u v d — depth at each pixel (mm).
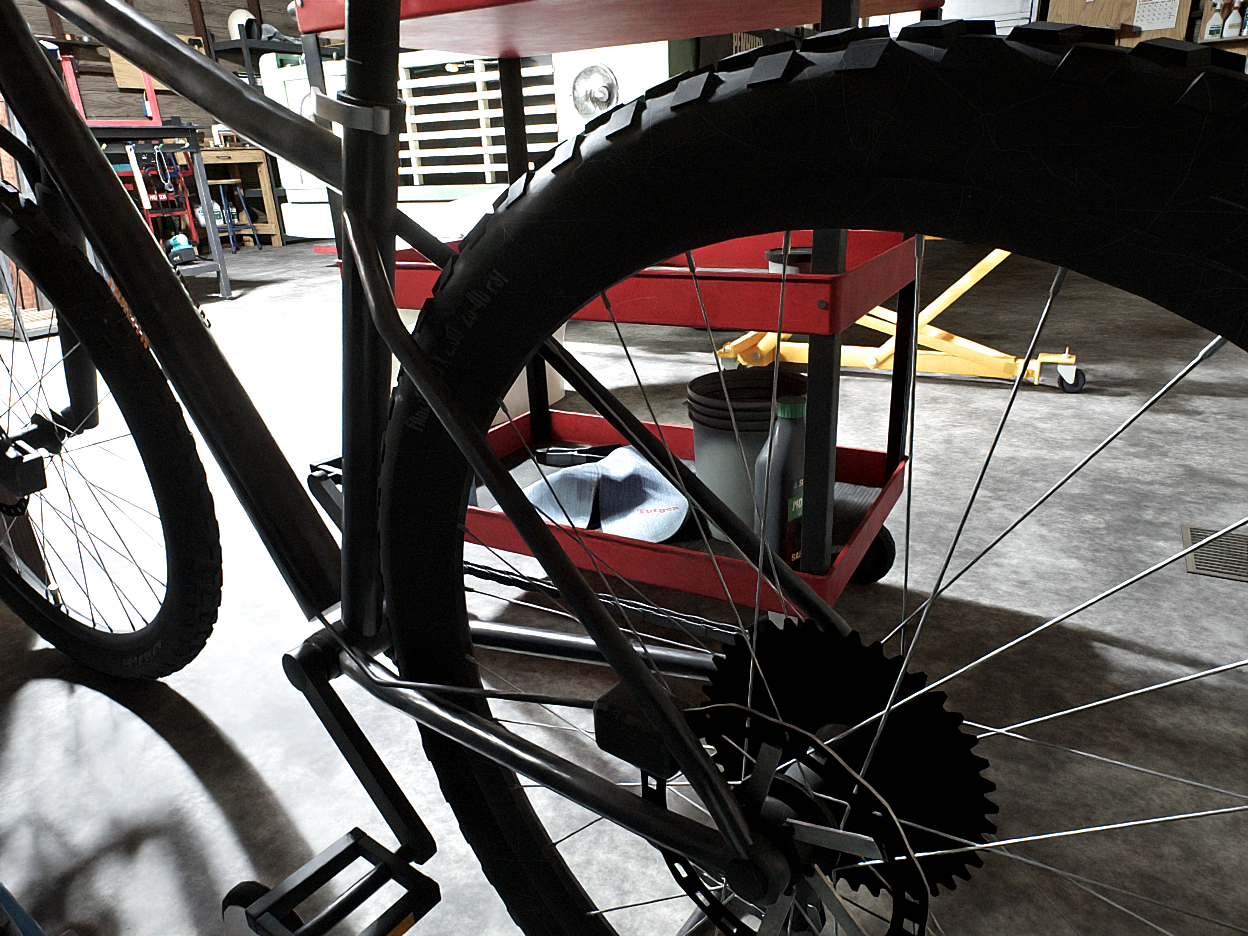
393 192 530
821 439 912
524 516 443
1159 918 781
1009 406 328
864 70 309
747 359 2664
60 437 1122
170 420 912
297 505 730
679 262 1403
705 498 527
